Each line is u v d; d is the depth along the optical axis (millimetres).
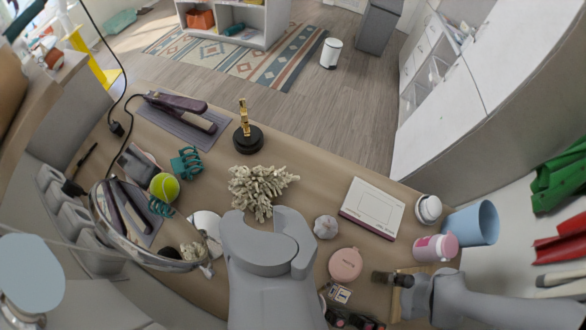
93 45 1979
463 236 314
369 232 394
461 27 986
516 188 539
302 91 1609
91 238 186
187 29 1848
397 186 450
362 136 1452
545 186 333
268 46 1843
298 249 138
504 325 70
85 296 92
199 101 397
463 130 597
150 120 473
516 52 300
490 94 454
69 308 61
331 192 431
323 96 1605
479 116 508
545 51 167
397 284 270
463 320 478
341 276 333
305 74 1719
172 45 1853
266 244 137
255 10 1659
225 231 153
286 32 2072
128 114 480
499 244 528
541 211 341
